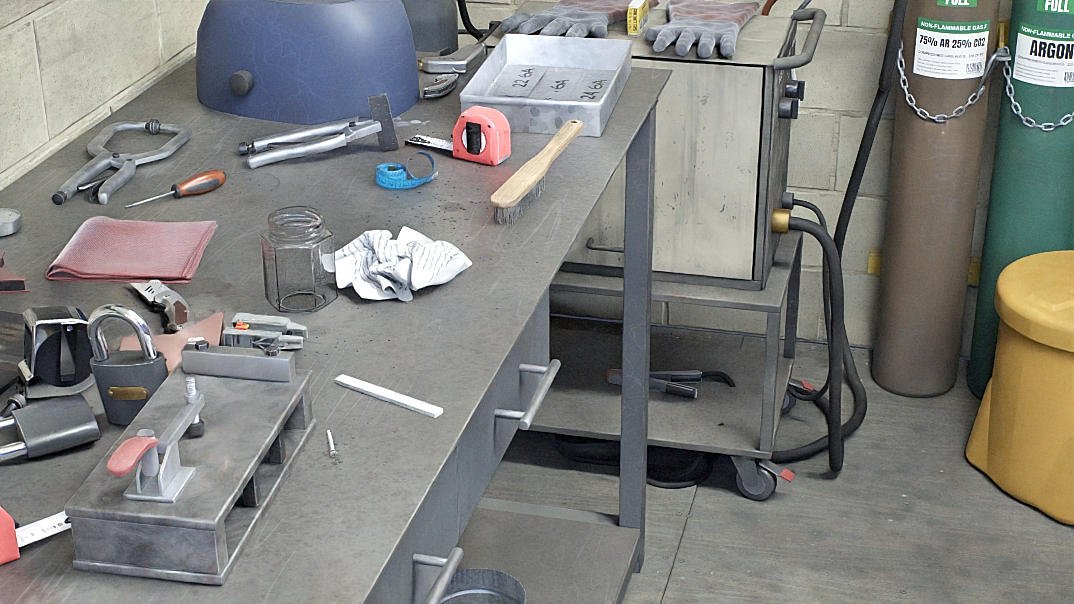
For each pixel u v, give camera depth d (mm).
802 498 3110
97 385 1557
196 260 1905
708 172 2872
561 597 2674
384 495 1459
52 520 1411
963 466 3210
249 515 1412
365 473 1492
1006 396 3052
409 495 1458
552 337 3447
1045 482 3030
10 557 1362
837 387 3008
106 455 1402
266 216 2031
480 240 1962
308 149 2175
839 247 3408
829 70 3415
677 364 3336
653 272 2984
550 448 3279
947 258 3309
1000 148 3228
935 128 3192
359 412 1592
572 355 3374
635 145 2554
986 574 2885
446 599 2579
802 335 3686
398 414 1588
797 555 2942
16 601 1318
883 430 3336
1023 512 3062
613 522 2878
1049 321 2901
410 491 1464
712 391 3234
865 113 3439
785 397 3369
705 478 3162
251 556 1374
